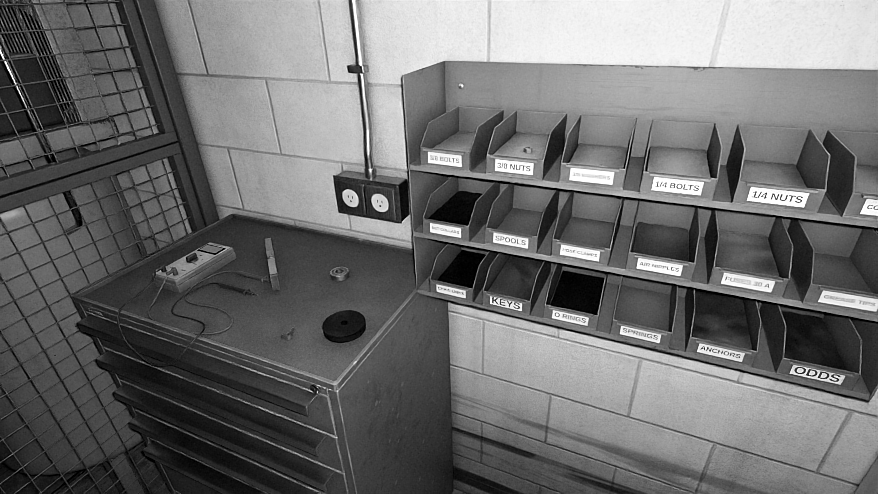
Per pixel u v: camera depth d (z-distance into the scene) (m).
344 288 1.127
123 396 1.191
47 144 1.128
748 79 0.793
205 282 1.170
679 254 0.848
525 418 1.397
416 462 1.298
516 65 0.936
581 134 0.938
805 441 1.059
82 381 1.417
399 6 0.983
